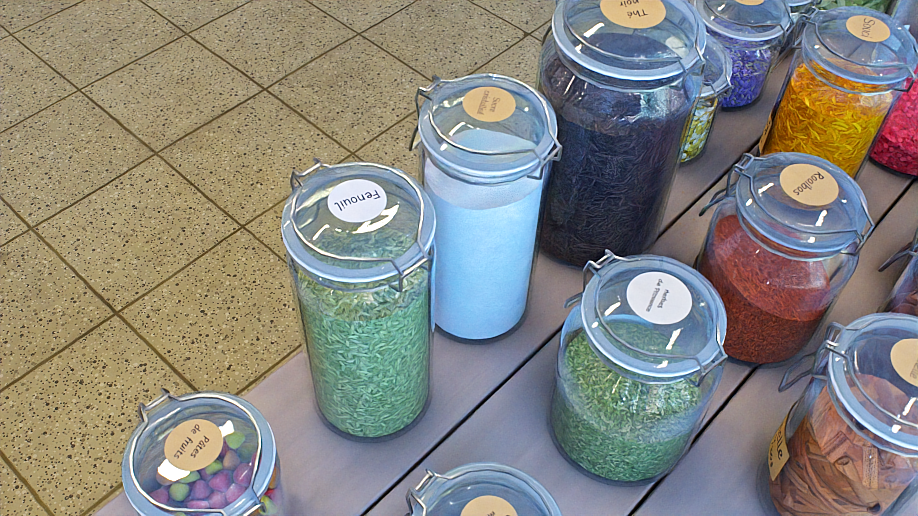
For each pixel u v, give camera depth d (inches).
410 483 26.98
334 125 80.60
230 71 84.85
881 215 34.70
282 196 74.92
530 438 28.07
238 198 74.61
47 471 58.72
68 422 61.03
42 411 61.49
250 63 85.69
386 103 82.70
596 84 26.52
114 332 65.80
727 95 33.61
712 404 29.06
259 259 70.59
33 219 72.42
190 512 21.79
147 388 62.93
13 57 85.16
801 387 29.58
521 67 86.65
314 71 85.24
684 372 22.91
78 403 61.98
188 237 71.77
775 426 28.62
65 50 86.05
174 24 89.13
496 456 27.64
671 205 34.59
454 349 30.08
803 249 25.71
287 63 85.86
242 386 63.30
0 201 73.53
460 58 87.20
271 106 81.92
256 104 82.03
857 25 30.10
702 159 36.26
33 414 61.32
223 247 71.24
